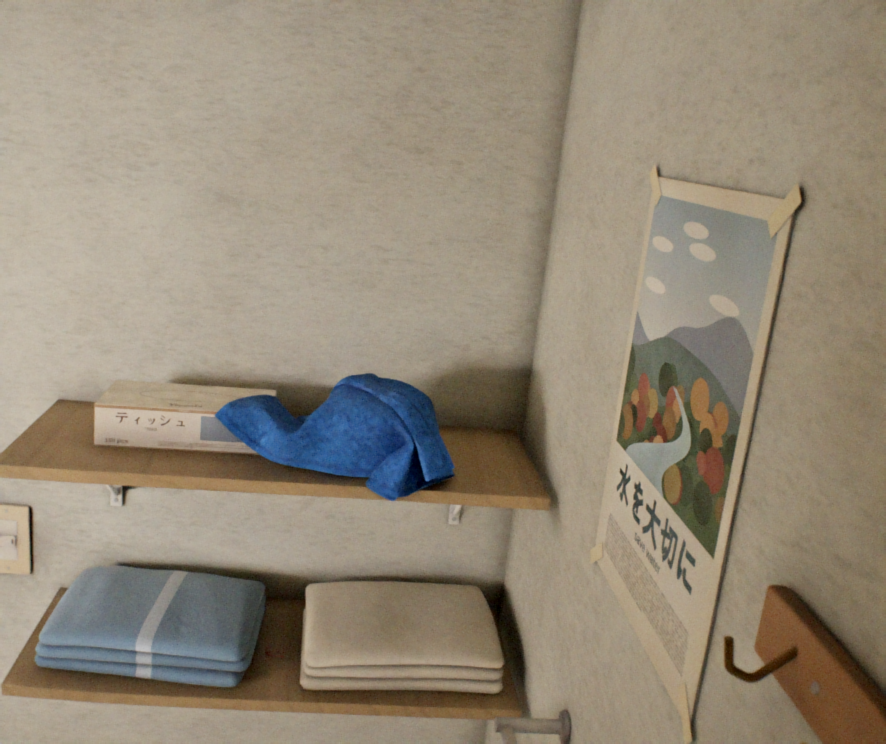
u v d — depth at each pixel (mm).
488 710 1254
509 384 1422
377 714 1242
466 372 1411
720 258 725
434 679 1276
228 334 1365
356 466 1172
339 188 1321
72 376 1363
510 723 1059
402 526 1471
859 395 523
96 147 1279
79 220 1304
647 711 818
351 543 1472
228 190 1310
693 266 780
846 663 495
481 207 1345
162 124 1279
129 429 1197
